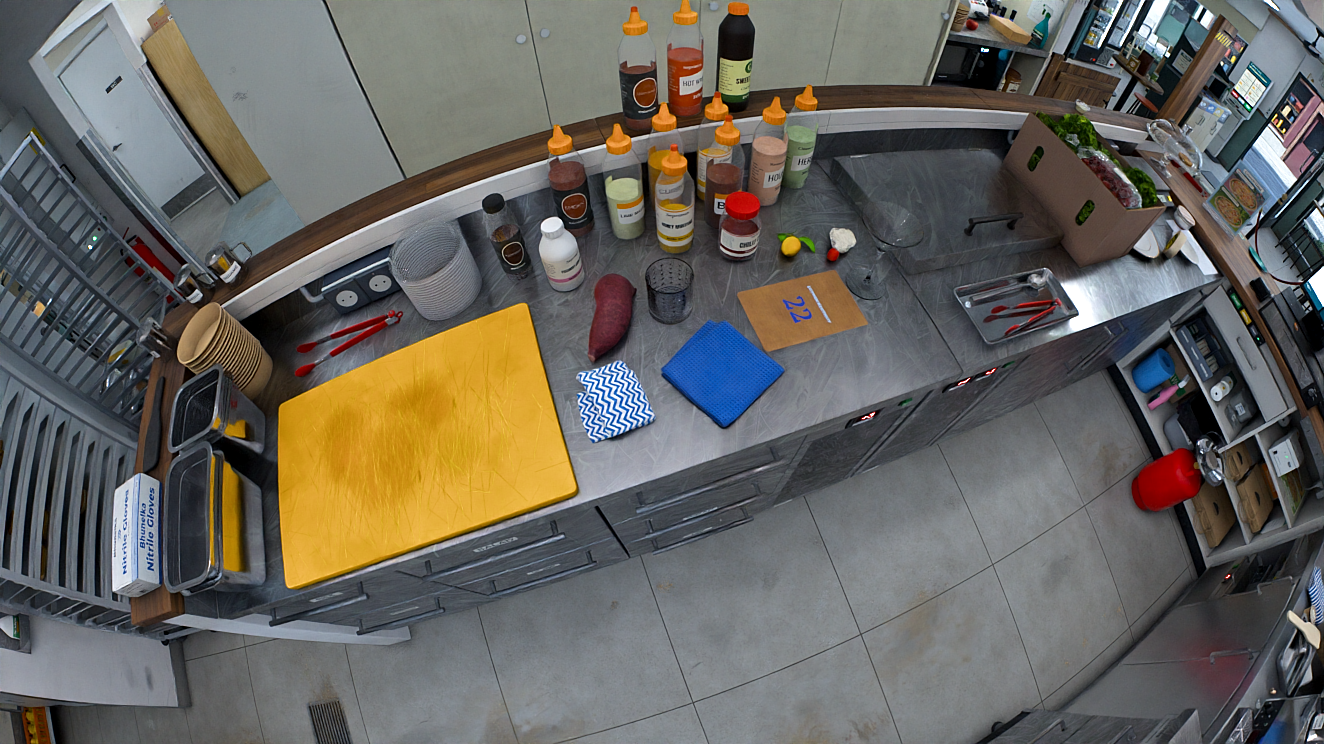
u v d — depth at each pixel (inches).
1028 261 39.64
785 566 64.19
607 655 59.82
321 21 34.23
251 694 53.87
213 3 22.63
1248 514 47.00
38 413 24.66
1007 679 57.37
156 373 27.86
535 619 61.31
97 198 39.74
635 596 62.69
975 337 35.92
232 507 25.84
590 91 61.54
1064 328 36.77
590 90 61.37
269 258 31.82
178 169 88.11
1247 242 45.53
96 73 38.84
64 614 29.70
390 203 33.19
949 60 74.23
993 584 62.65
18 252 22.57
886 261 38.54
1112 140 47.74
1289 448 37.94
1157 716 33.07
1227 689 26.59
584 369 34.36
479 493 30.20
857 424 39.66
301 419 32.10
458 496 30.10
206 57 28.01
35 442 23.82
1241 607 36.65
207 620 26.12
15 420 20.55
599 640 60.52
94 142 32.07
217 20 24.95
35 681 19.19
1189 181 49.49
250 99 37.28
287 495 29.80
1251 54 75.54
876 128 40.30
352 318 36.49
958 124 41.46
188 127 69.39
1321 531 29.45
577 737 55.73
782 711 57.19
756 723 56.66
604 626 61.20
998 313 36.92
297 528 28.92
